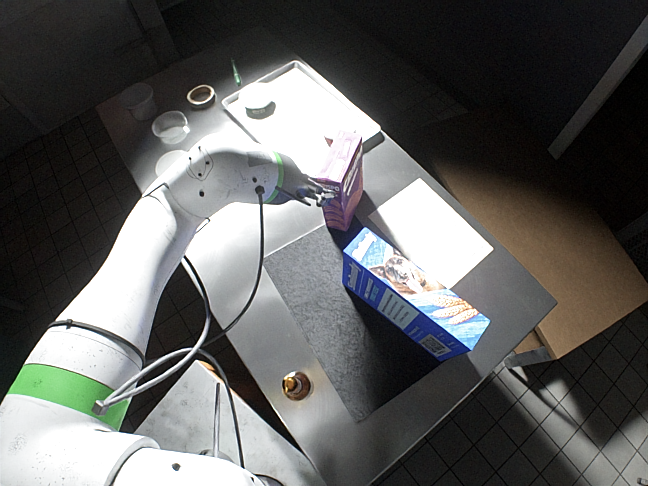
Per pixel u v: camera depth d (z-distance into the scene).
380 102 2.347
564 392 1.566
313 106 1.145
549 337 1.250
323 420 0.758
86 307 0.371
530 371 1.613
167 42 2.405
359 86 2.415
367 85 2.419
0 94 1.898
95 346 0.345
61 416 0.291
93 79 2.214
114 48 2.153
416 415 0.760
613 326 1.694
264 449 0.803
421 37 2.260
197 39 2.679
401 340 0.828
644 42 1.214
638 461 1.412
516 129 1.678
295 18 2.776
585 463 1.426
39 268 1.849
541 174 1.563
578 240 1.419
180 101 1.171
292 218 0.972
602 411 1.520
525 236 1.428
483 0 1.729
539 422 1.513
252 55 1.268
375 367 0.802
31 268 1.848
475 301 0.870
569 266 1.370
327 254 0.922
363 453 0.729
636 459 1.417
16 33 1.694
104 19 1.973
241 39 1.313
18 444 0.259
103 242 1.916
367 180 1.023
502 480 1.416
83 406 0.309
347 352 0.817
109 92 2.361
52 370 0.311
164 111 1.152
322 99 1.159
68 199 2.043
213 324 1.722
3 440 0.259
